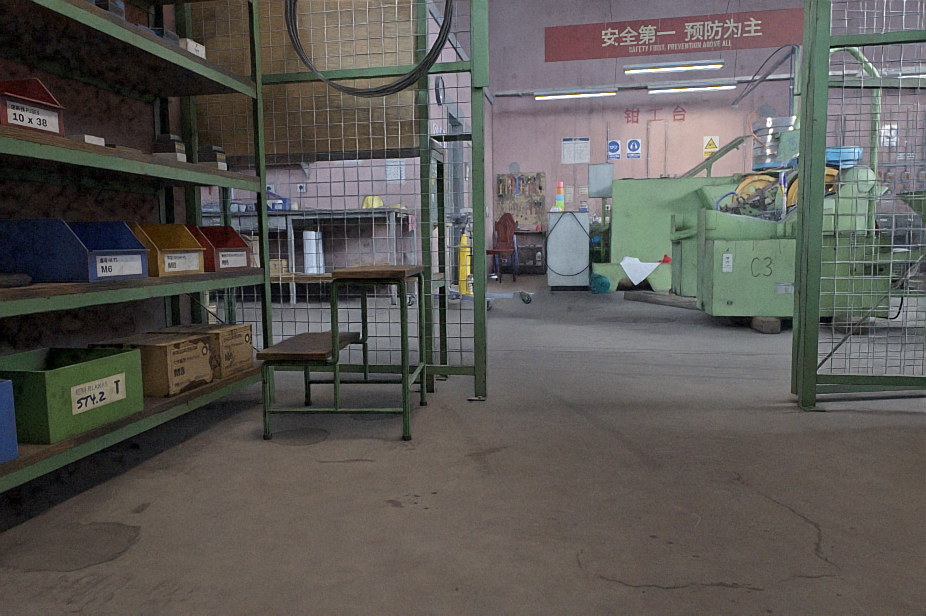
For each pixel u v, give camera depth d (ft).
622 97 34.178
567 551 3.684
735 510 4.208
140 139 6.974
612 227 23.353
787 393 7.365
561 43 34.471
